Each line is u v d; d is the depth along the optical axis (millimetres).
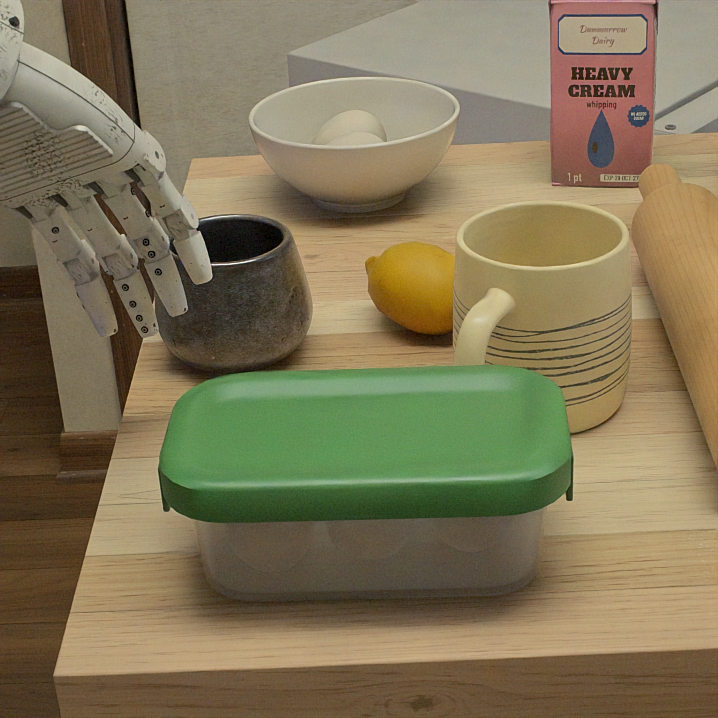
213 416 681
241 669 630
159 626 656
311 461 644
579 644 631
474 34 1587
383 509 625
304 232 1014
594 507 717
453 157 1118
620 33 1001
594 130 1035
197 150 2288
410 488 620
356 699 637
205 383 700
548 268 729
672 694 636
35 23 2163
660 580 665
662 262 844
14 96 655
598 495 726
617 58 1009
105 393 2438
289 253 833
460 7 1677
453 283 781
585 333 746
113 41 2175
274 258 822
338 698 637
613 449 760
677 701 638
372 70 1501
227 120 2264
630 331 775
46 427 2654
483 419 666
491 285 742
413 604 660
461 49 1544
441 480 619
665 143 1120
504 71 1476
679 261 828
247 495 624
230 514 628
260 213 1046
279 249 826
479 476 620
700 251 825
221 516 629
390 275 859
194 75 2233
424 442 652
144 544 711
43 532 2373
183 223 746
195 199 1074
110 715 641
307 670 630
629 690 635
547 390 677
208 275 756
